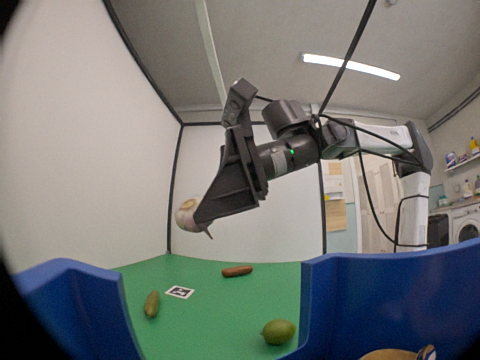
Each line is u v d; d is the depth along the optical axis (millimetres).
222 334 196
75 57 218
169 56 1265
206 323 228
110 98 431
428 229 898
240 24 1064
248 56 1378
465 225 829
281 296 402
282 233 875
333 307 136
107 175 429
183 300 314
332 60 1318
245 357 129
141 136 658
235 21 1035
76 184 275
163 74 1464
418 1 565
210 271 611
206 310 288
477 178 914
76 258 191
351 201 1636
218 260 798
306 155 253
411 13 700
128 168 560
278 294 418
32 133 108
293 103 296
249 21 1043
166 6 799
